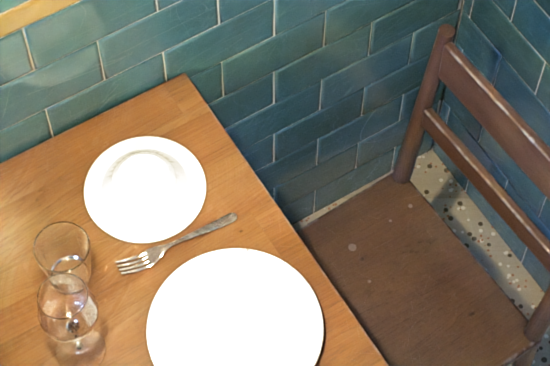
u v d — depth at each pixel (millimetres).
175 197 1909
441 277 2188
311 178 2625
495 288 2178
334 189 2729
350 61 2329
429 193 2796
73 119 1991
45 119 1951
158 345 1795
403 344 2127
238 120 2276
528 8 2184
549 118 2300
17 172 1955
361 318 2151
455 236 2227
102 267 1876
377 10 2240
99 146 1978
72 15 1790
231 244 1894
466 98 1978
